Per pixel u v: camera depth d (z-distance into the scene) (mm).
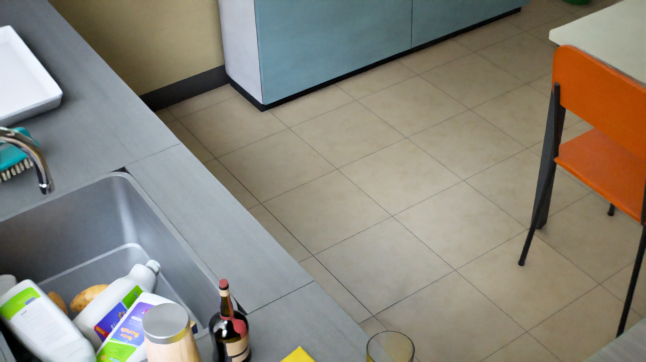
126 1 3163
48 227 1682
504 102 3482
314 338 1361
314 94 3566
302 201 3029
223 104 3530
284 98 3507
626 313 2382
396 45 3655
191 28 3399
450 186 3069
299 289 1447
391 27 3581
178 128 3405
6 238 1634
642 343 261
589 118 2215
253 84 3410
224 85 3645
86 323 1518
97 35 3165
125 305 1597
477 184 3073
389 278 2718
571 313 2571
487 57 3765
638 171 2370
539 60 3737
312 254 2816
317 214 2972
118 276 1752
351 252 2818
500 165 3155
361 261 2783
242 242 1543
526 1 4013
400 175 3127
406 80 3631
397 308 2616
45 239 1693
